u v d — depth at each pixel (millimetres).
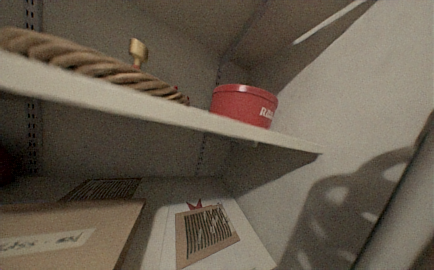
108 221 193
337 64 220
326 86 231
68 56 93
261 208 332
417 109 135
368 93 176
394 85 154
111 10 307
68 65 96
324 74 239
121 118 374
